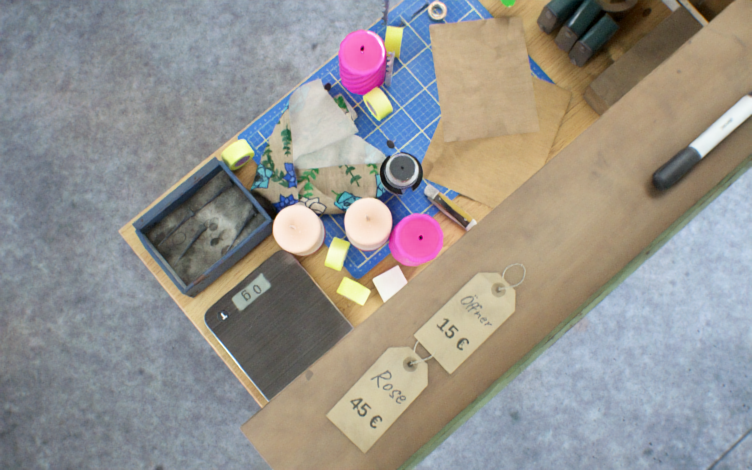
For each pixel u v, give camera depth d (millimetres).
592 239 747
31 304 2091
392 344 732
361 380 725
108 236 2118
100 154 2151
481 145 1228
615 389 2065
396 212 1213
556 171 756
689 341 2084
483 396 702
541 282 741
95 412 2050
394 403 722
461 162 1224
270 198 1181
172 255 1201
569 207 751
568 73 1251
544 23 1238
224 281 1200
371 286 1200
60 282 2099
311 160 1200
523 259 744
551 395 2062
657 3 1269
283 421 721
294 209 1125
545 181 755
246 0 2218
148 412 2051
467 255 744
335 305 1196
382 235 1120
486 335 731
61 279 2101
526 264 743
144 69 2187
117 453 2036
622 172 757
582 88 1247
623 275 712
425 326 732
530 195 753
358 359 730
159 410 2052
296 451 717
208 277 1151
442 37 1253
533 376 2069
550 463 2036
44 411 2050
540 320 736
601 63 1254
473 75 1243
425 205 1215
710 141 744
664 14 1266
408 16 1260
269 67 2189
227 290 1198
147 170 2145
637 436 2047
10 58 2190
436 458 2037
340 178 1211
